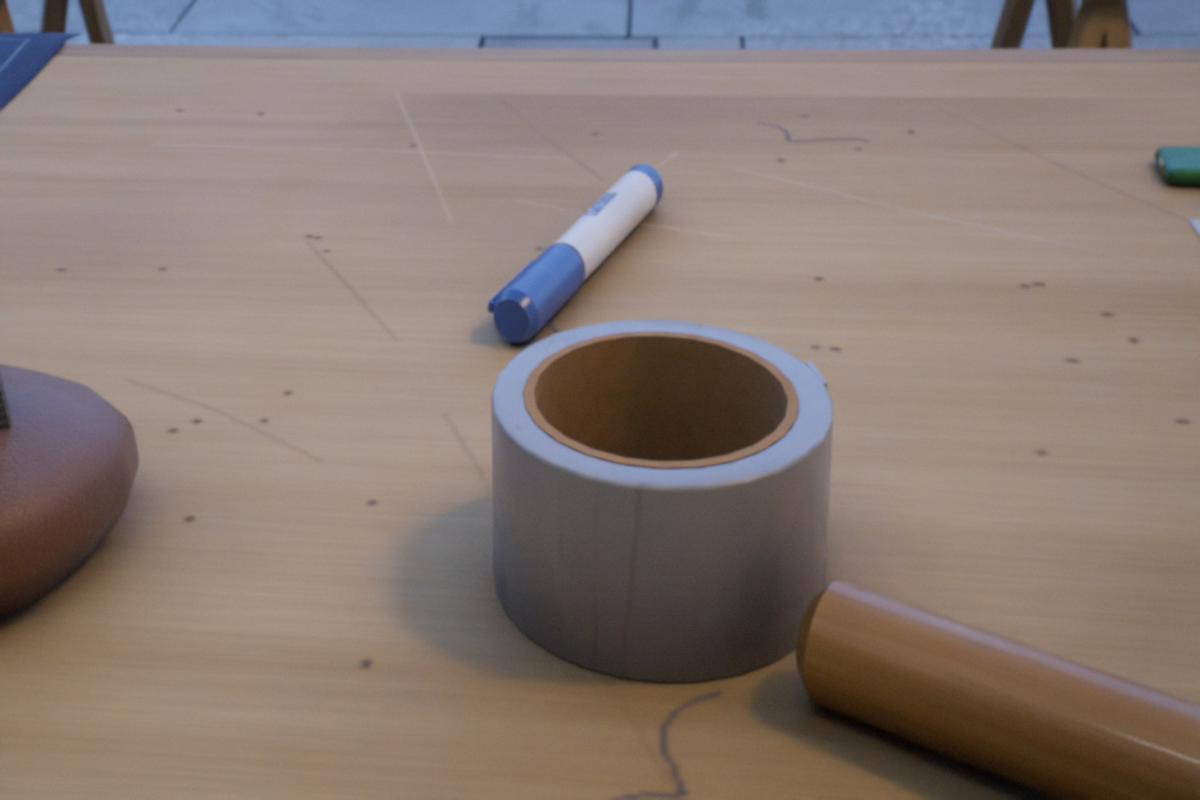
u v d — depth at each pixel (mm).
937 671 446
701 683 487
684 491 469
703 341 540
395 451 600
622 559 478
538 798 449
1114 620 507
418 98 908
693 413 549
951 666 445
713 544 474
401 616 518
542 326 667
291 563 544
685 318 679
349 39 3922
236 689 491
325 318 690
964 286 695
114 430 553
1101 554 536
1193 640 499
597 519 478
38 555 515
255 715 481
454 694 486
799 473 481
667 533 473
